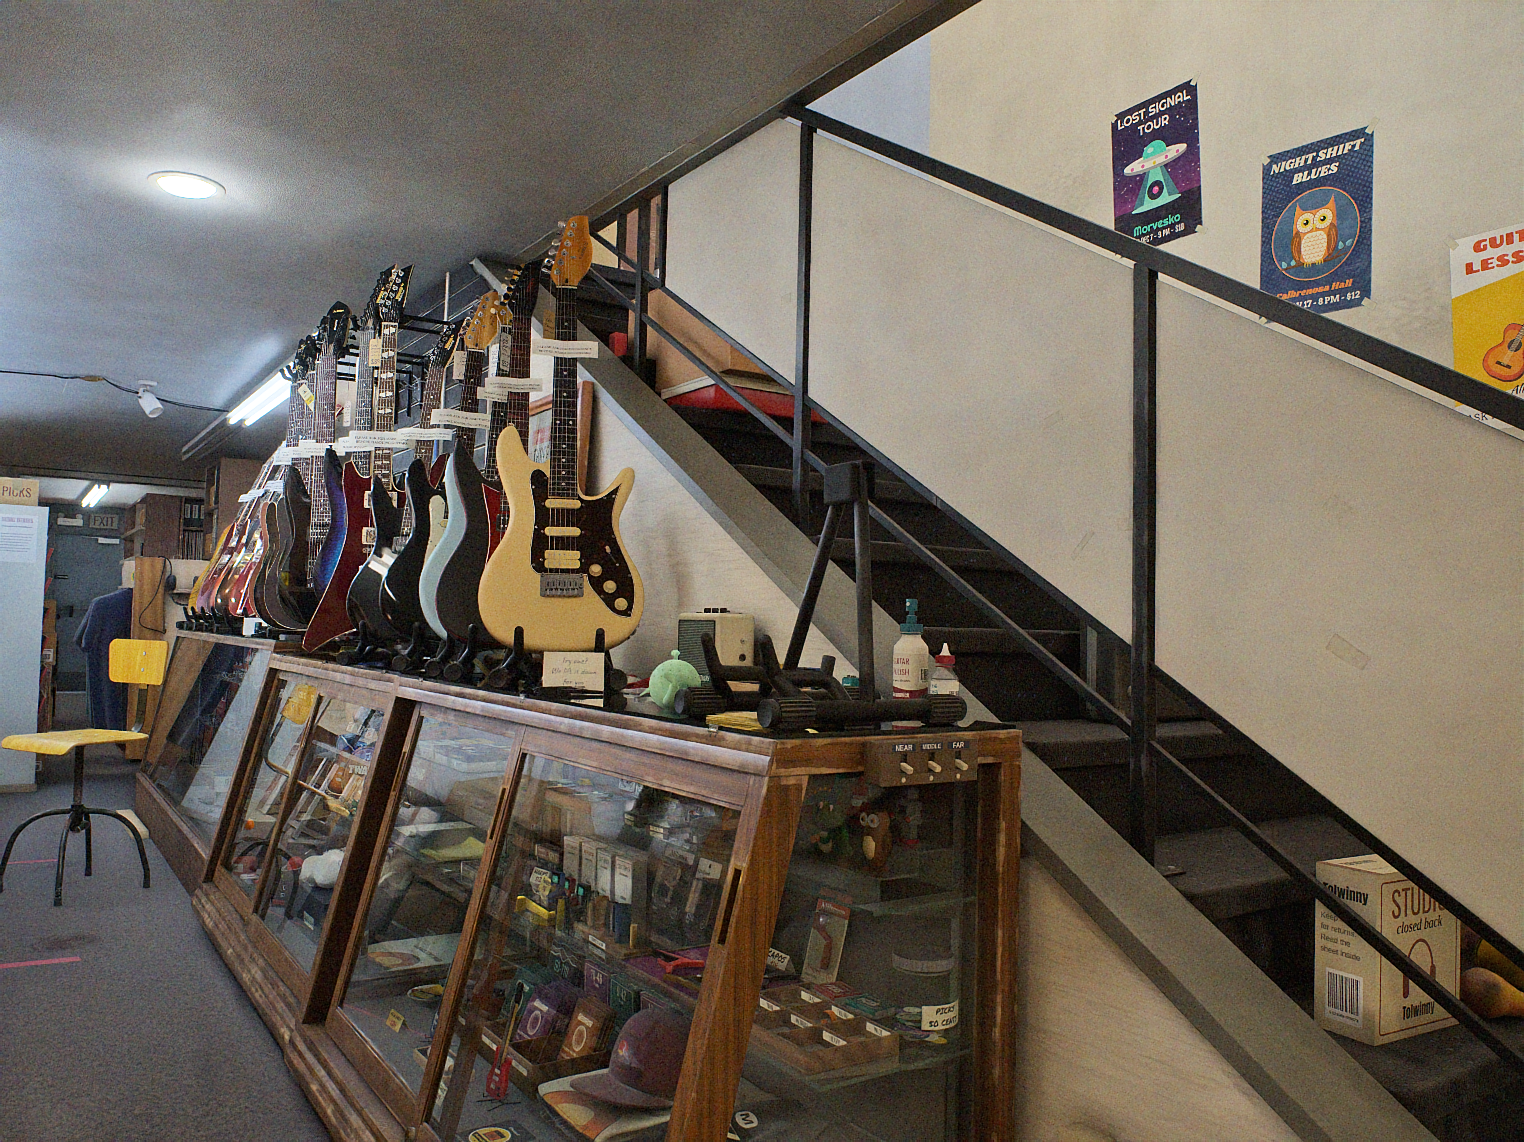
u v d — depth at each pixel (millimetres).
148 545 9338
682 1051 1865
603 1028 2105
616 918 2008
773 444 2961
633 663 2585
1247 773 2132
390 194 3055
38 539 6486
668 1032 1876
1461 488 1309
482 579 2186
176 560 6107
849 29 2154
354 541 3213
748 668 1602
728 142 2668
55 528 14075
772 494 2602
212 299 4110
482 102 2497
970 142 3668
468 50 2266
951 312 2040
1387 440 1384
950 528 2906
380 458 3222
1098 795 1895
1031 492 1863
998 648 2144
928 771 1436
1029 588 2646
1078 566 1775
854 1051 1506
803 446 2389
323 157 2812
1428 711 1328
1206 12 2950
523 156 2787
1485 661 1278
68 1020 2856
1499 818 1257
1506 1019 1550
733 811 1922
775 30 2165
